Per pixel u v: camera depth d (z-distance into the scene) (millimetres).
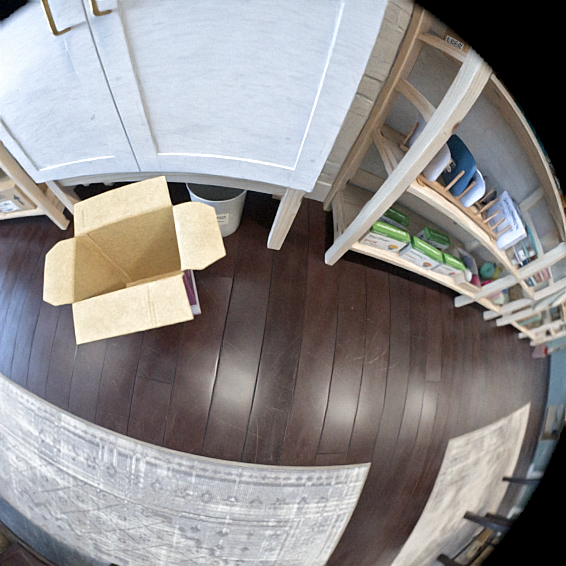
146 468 597
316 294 734
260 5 82
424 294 736
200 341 700
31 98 189
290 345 696
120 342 699
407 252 568
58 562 397
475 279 532
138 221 453
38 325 710
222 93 253
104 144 371
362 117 407
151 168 447
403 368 667
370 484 563
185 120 316
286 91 227
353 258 768
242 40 149
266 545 513
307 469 595
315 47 134
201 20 116
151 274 728
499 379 604
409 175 292
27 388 650
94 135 341
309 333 704
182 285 392
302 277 748
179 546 512
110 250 526
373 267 760
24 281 756
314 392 660
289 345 696
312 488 574
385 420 625
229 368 681
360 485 563
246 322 713
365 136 432
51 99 215
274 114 278
